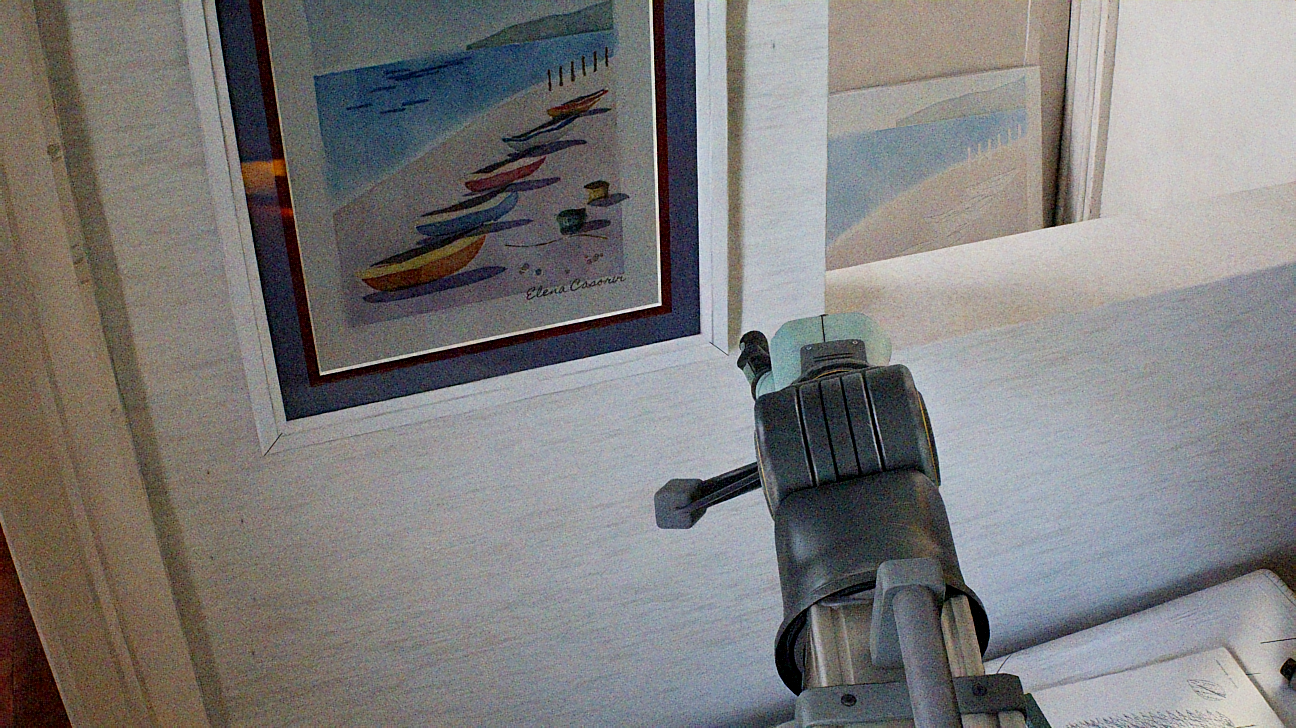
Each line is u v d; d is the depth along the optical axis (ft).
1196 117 6.381
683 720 4.208
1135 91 6.783
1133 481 4.401
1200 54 6.248
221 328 3.149
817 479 1.981
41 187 2.754
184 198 2.982
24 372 2.965
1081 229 4.426
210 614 3.485
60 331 2.911
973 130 7.031
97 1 2.724
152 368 3.135
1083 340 4.047
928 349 3.864
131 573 3.235
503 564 3.718
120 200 2.933
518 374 3.405
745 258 3.533
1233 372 4.337
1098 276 4.155
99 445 3.058
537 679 3.942
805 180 3.487
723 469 3.816
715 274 3.440
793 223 3.533
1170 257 4.248
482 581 3.721
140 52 2.804
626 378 3.579
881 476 1.925
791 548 1.882
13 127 2.680
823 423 1.993
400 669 3.765
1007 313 3.982
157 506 3.297
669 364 3.522
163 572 3.290
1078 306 4.004
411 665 3.772
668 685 4.120
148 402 3.169
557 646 3.910
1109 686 4.032
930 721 1.459
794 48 3.309
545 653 3.907
